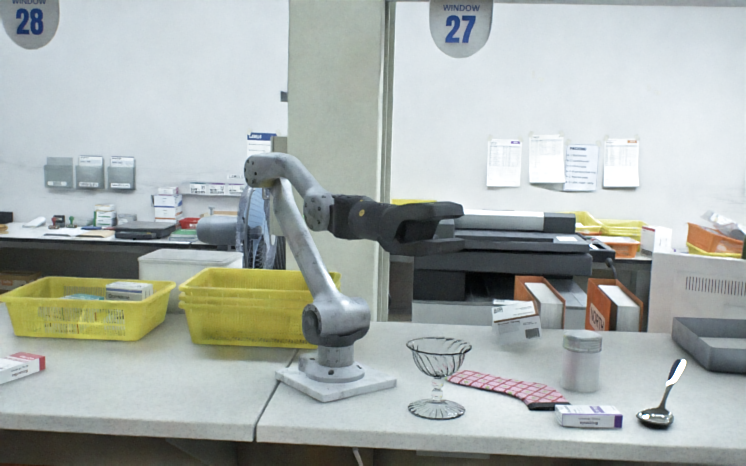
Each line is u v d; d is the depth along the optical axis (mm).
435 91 5041
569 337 1430
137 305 1645
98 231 4882
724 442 1214
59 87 5200
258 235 3050
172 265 1923
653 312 2245
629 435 1233
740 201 5006
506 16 4950
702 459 1198
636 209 5056
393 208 1220
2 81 5220
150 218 5278
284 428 1236
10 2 2257
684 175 5008
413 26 4996
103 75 5170
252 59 5091
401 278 5219
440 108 5053
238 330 1654
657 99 4956
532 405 1336
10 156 5285
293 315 1636
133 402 1321
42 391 1363
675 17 4883
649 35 4908
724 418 1316
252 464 1801
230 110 5145
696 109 4949
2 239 4677
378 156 2197
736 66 4898
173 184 5236
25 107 5234
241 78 5113
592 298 2078
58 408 1286
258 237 3055
